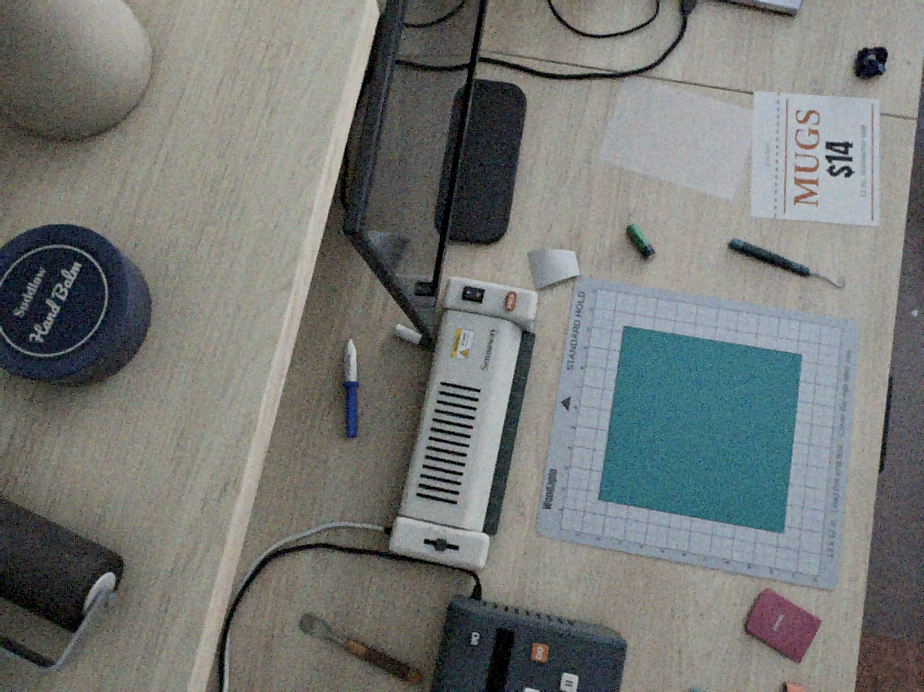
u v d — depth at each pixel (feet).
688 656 3.215
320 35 1.355
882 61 3.656
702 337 3.474
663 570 3.287
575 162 3.673
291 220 1.289
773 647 3.200
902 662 5.413
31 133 1.345
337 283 3.611
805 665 3.186
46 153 1.336
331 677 3.266
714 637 3.224
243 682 3.280
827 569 3.253
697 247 3.561
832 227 3.549
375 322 3.565
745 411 3.400
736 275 3.526
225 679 3.258
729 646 3.215
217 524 1.196
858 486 3.316
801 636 3.195
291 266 1.273
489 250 3.607
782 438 3.369
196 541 1.192
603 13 3.821
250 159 1.315
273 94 1.337
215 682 3.285
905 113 3.641
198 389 1.240
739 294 3.508
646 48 3.772
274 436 3.482
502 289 3.332
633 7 3.819
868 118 3.643
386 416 3.475
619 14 3.815
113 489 1.214
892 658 5.421
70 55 1.169
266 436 1.266
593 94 3.737
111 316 1.184
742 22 3.775
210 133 1.328
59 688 1.159
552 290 3.554
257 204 1.298
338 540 3.377
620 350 3.480
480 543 3.125
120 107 1.315
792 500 3.315
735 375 3.433
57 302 1.192
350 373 3.464
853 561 3.257
